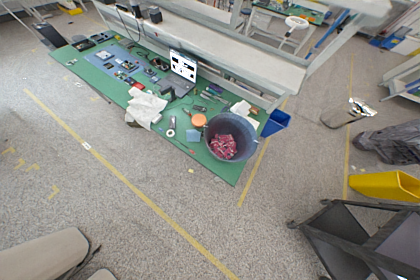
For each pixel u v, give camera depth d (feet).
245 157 1.866
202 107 3.113
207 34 2.332
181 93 3.287
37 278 2.346
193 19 2.562
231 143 2.675
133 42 4.391
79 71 3.457
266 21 8.100
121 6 2.498
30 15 9.398
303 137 6.073
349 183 5.081
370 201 4.841
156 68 3.794
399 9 10.088
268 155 5.451
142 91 3.284
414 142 4.226
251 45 2.261
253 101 3.254
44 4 9.812
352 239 3.665
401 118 7.292
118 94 3.166
